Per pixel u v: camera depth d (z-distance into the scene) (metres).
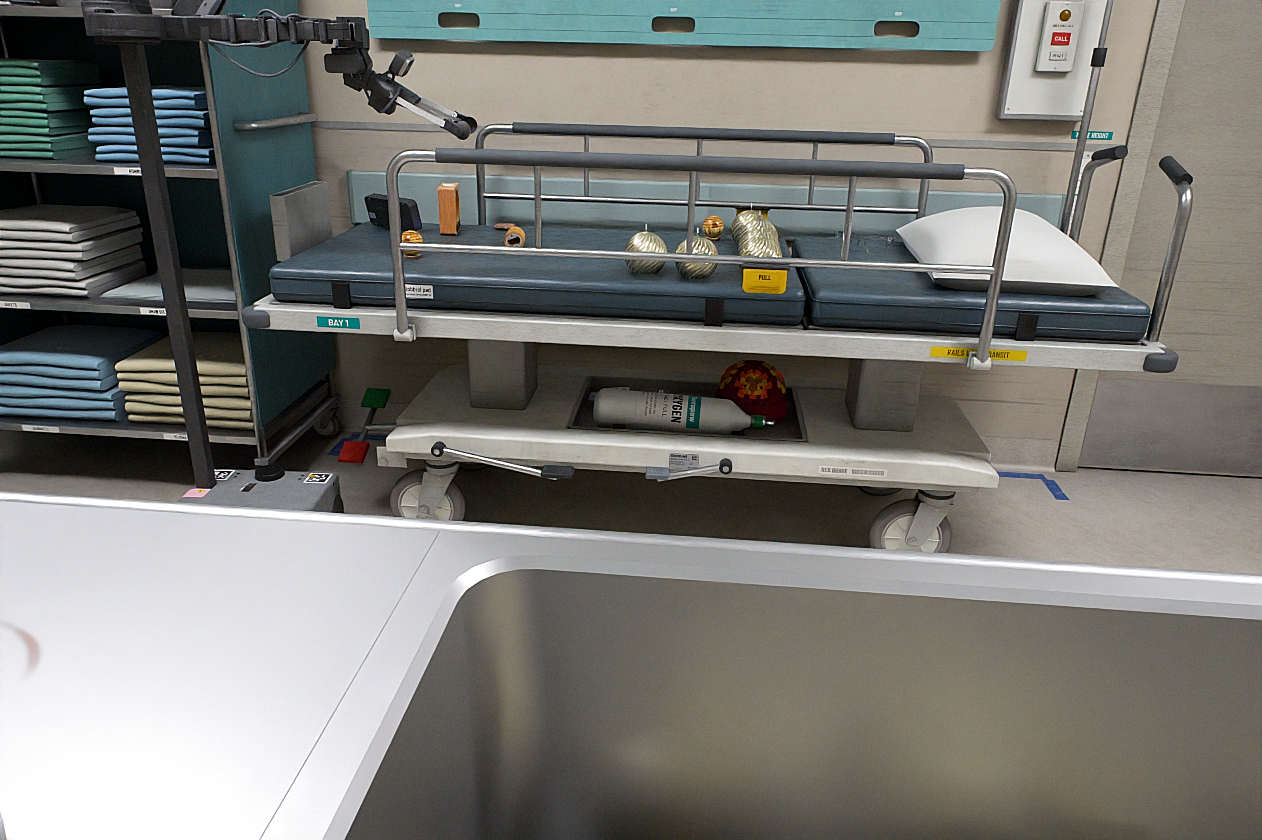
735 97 2.574
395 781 0.423
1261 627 0.524
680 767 0.596
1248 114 2.481
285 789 0.381
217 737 0.409
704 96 2.581
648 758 0.596
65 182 2.802
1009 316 1.943
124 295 2.472
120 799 0.374
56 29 2.631
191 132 2.275
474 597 0.542
